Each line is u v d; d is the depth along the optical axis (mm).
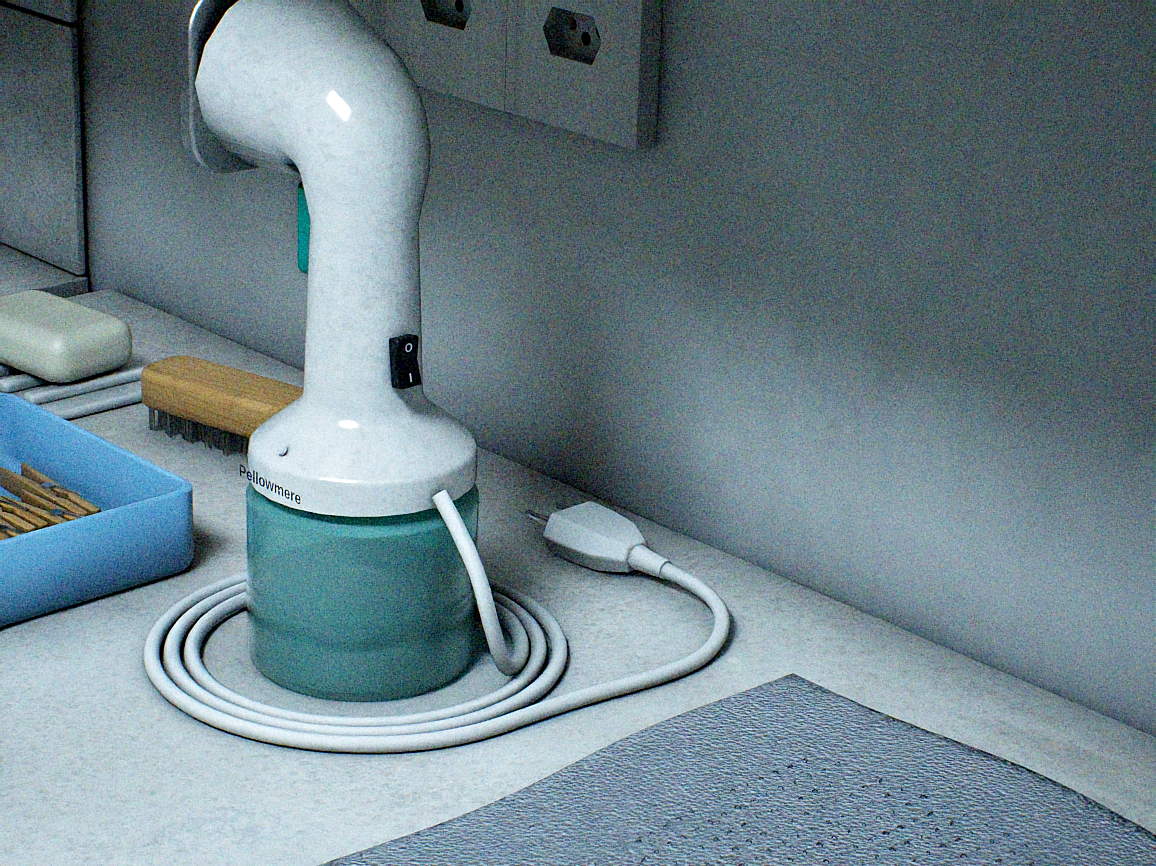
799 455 1179
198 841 956
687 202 1196
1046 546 1087
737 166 1169
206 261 1486
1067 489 1073
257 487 1055
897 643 1133
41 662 1088
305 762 1015
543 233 1273
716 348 1203
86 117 1544
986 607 1118
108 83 1519
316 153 1011
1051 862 954
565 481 1301
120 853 947
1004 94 1053
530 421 1310
